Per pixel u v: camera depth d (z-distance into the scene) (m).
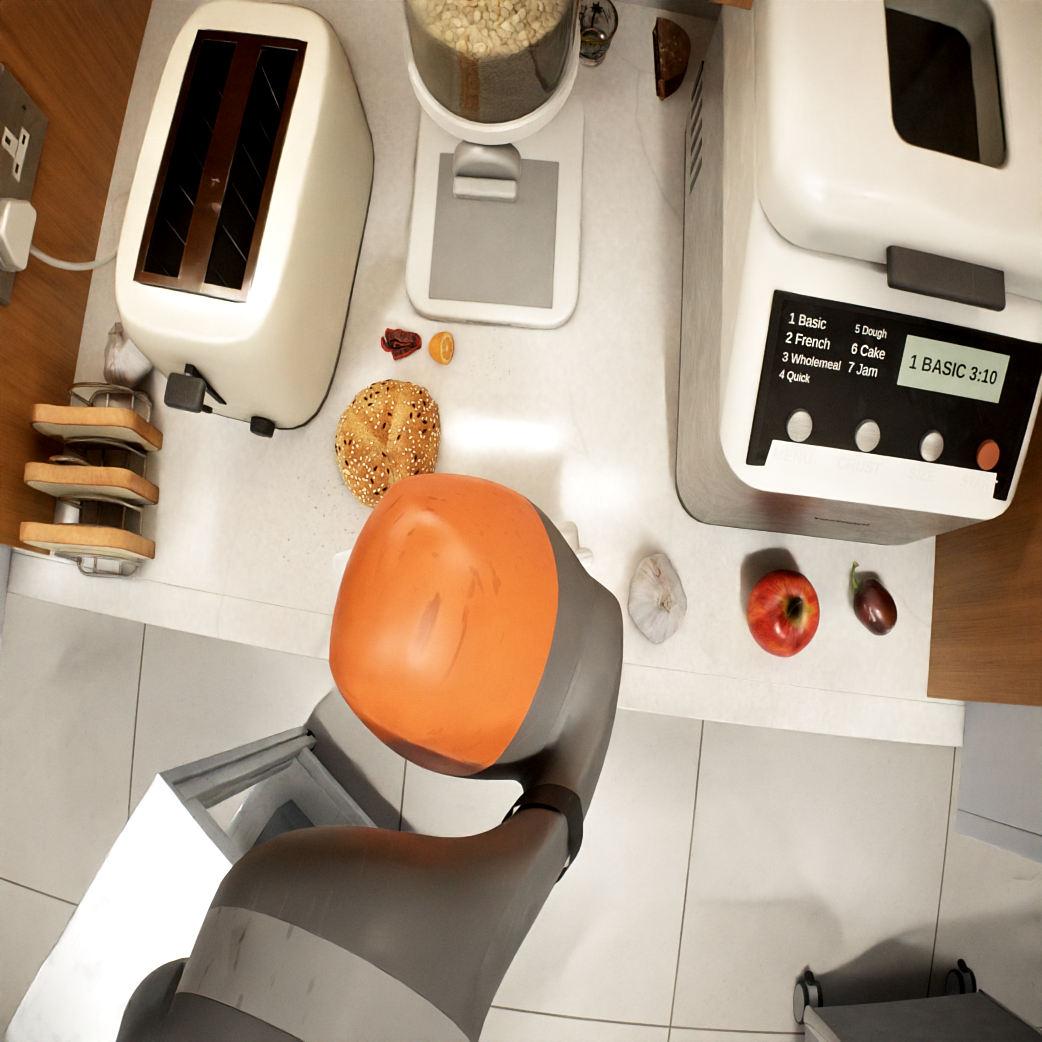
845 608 0.781
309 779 1.504
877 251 0.501
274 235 0.616
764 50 0.504
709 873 1.637
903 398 0.555
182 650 1.673
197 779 1.023
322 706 1.665
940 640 0.756
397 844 0.345
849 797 1.652
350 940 0.307
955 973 1.572
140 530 0.774
